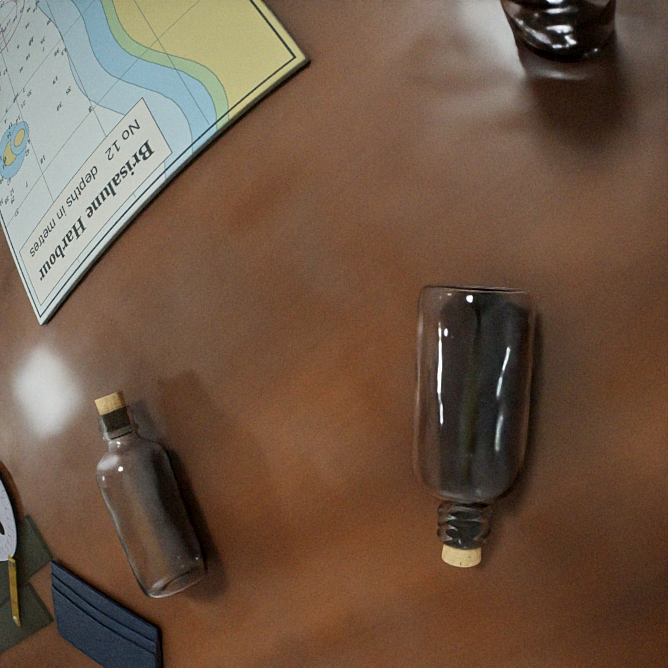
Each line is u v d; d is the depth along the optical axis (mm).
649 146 163
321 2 177
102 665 346
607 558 215
